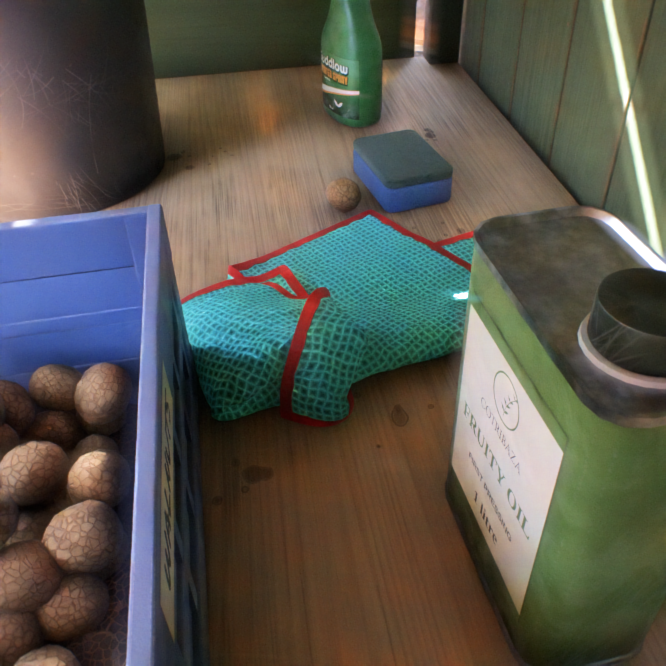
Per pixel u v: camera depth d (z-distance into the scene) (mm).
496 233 287
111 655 302
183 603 266
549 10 655
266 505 382
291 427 426
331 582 345
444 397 441
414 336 457
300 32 897
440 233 591
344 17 703
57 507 352
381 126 763
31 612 305
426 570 349
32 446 345
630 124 540
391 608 334
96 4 546
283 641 323
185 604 267
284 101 827
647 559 257
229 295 482
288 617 332
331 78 748
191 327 452
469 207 622
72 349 423
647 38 505
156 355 284
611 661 308
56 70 548
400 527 369
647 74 510
